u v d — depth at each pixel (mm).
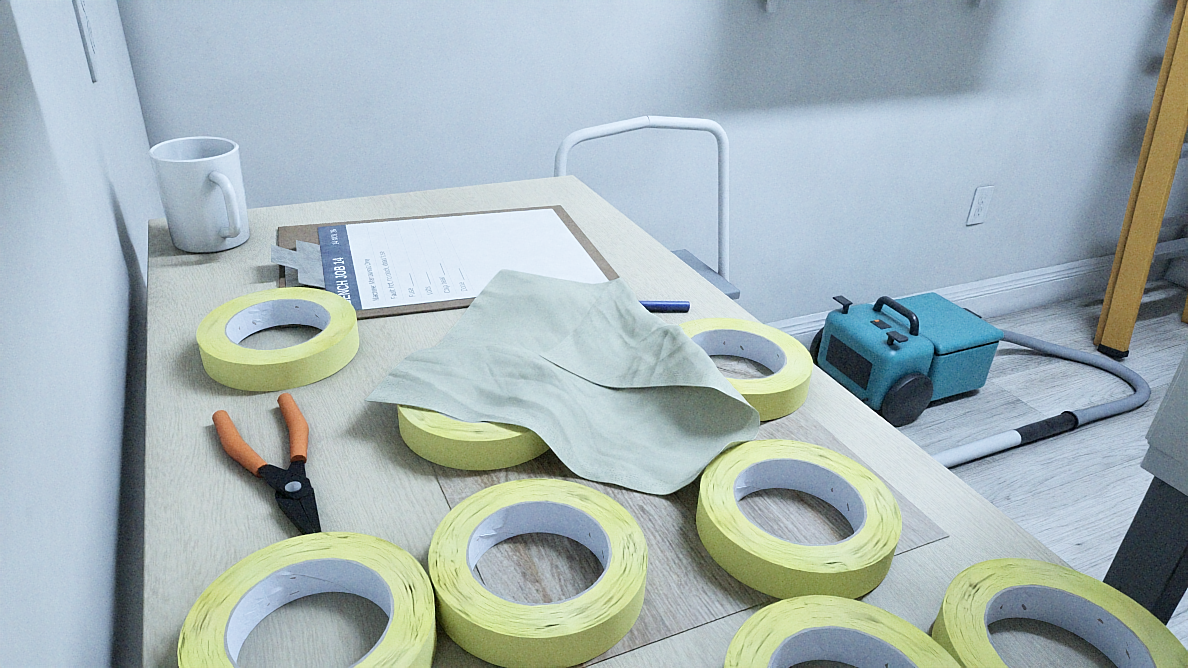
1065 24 2191
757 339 670
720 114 1863
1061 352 2413
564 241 870
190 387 609
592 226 920
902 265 2369
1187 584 770
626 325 700
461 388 585
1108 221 2698
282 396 586
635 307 714
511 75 1615
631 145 1804
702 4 1717
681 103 1807
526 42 1597
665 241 1967
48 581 350
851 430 600
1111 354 2440
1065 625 446
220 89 1410
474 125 1631
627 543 454
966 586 439
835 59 1927
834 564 447
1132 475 1957
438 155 1629
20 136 454
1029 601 446
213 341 620
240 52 1396
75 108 668
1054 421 2064
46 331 430
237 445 534
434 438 534
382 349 669
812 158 2039
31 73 517
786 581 448
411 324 707
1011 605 446
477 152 1660
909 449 583
